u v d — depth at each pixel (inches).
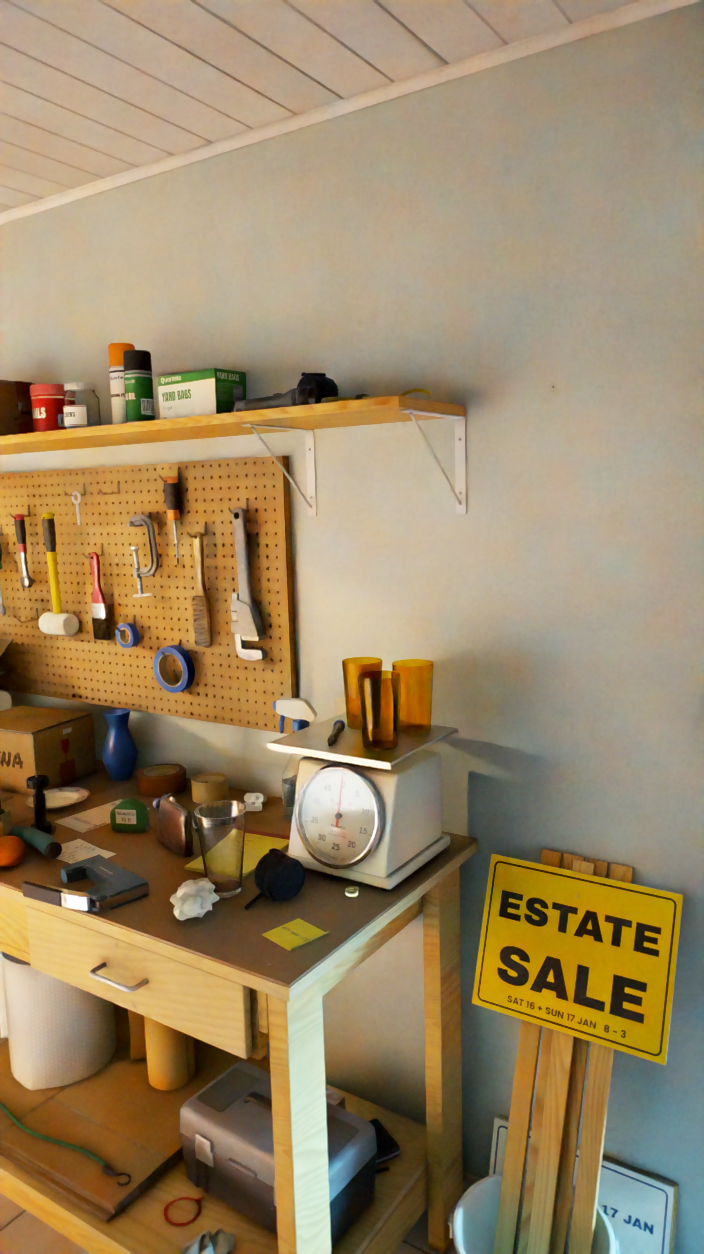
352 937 53.65
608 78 55.80
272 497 74.01
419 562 68.09
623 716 60.79
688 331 55.19
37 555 92.28
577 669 62.18
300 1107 51.97
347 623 72.63
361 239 67.12
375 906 57.34
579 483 60.32
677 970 61.09
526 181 59.56
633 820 61.39
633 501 58.47
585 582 61.01
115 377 76.04
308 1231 53.43
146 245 79.30
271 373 73.50
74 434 73.45
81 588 89.10
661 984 58.44
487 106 60.35
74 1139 71.80
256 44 57.37
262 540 75.23
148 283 79.78
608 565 59.97
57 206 84.95
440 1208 69.70
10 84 61.97
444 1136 68.92
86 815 75.62
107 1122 73.70
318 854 61.69
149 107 66.05
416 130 63.46
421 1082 74.75
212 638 80.00
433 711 69.19
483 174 61.15
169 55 58.48
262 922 55.58
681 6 52.89
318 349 70.61
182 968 53.65
